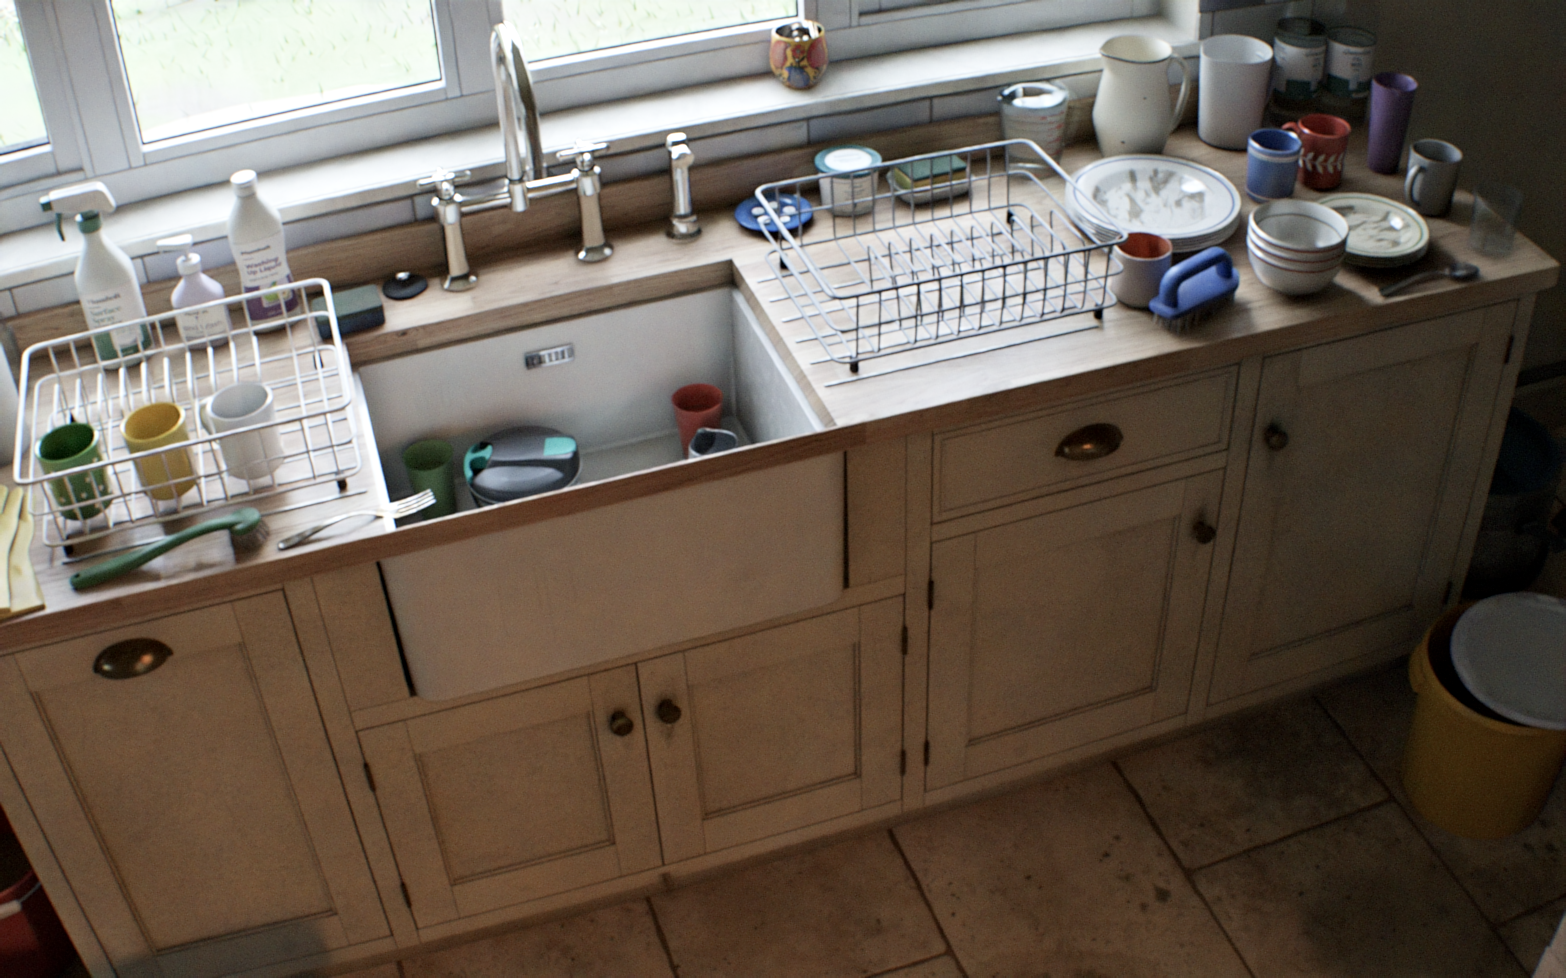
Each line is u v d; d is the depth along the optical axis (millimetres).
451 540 1985
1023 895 2625
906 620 2365
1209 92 2591
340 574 2003
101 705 2003
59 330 2276
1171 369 2206
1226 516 2464
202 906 2259
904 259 2203
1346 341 2338
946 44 2657
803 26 2532
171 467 1943
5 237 2297
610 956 2558
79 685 1974
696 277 2411
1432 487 2609
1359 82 2639
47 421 2162
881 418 2093
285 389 2194
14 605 1855
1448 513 2650
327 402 2166
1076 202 2423
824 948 2559
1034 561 2393
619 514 2052
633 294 2393
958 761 2585
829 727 2454
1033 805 2774
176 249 2197
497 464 2298
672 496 2063
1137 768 2827
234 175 2189
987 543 2330
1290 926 2541
